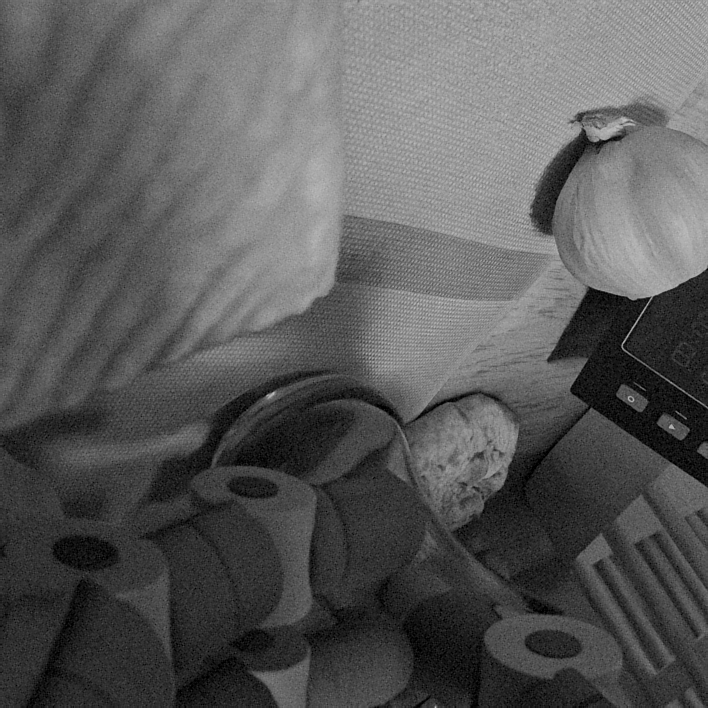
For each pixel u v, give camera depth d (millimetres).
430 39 186
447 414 311
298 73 74
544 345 348
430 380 296
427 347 278
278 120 75
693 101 291
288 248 88
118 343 79
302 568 138
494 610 168
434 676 159
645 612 717
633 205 235
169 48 63
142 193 70
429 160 214
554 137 245
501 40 202
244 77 70
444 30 187
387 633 159
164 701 87
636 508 573
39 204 62
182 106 67
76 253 68
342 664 147
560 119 241
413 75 190
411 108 197
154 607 99
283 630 148
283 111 75
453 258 253
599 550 498
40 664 76
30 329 68
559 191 267
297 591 136
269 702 129
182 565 111
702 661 378
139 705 79
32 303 67
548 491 447
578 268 247
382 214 216
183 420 215
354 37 170
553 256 295
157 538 112
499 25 198
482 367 322
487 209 247
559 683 142
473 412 319
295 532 135
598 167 242
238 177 77
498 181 242
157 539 112
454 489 318
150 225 73
